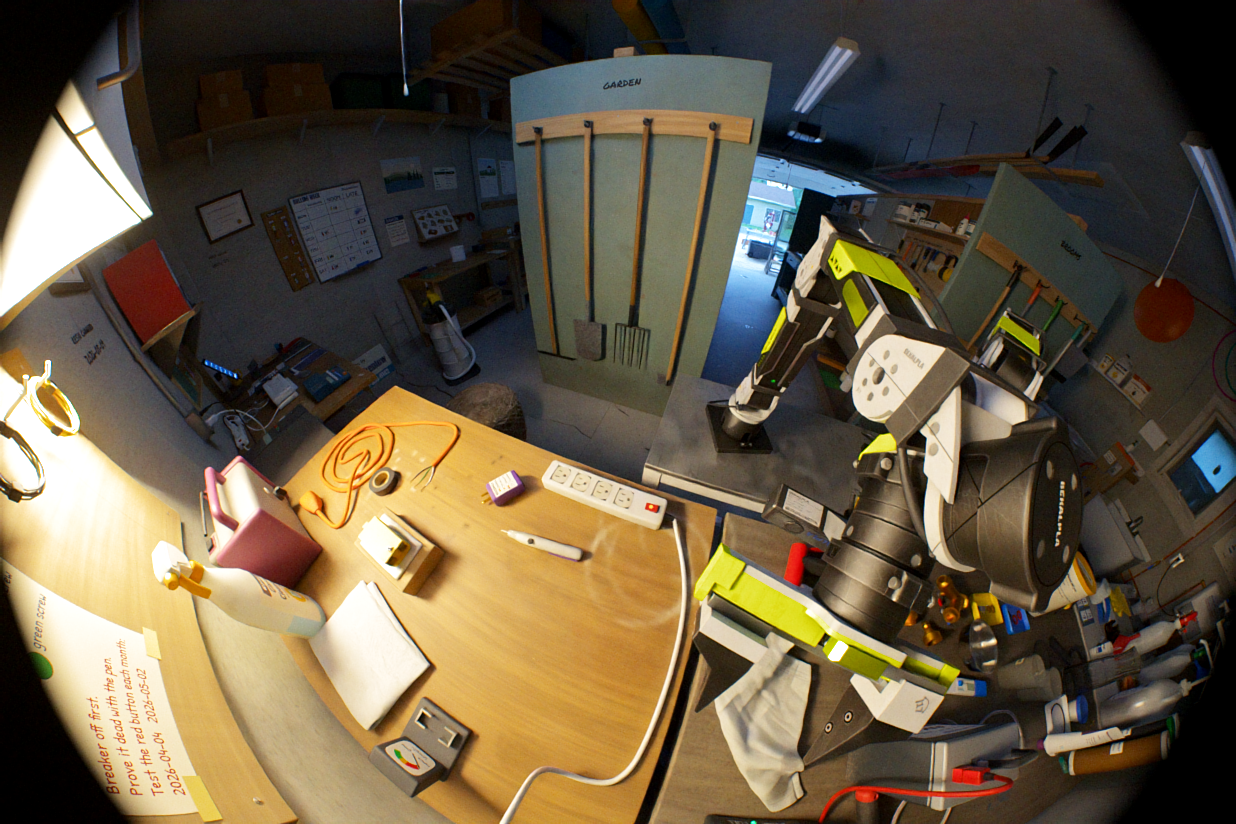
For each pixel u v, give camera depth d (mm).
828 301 289
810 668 254
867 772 113
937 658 71
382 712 168
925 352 91
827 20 515
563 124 858
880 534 99
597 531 425
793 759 156
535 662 273
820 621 97
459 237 2389
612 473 1535
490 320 2911
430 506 421
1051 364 488
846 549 109
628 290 1357
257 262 793
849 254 179
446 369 1985
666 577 375
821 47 763
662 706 242
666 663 284
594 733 213
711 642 112
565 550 381
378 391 1909
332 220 1171
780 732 198
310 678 163
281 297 1031
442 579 335
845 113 1507
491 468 497
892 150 1782
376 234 1560
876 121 1373
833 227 213
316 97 526
